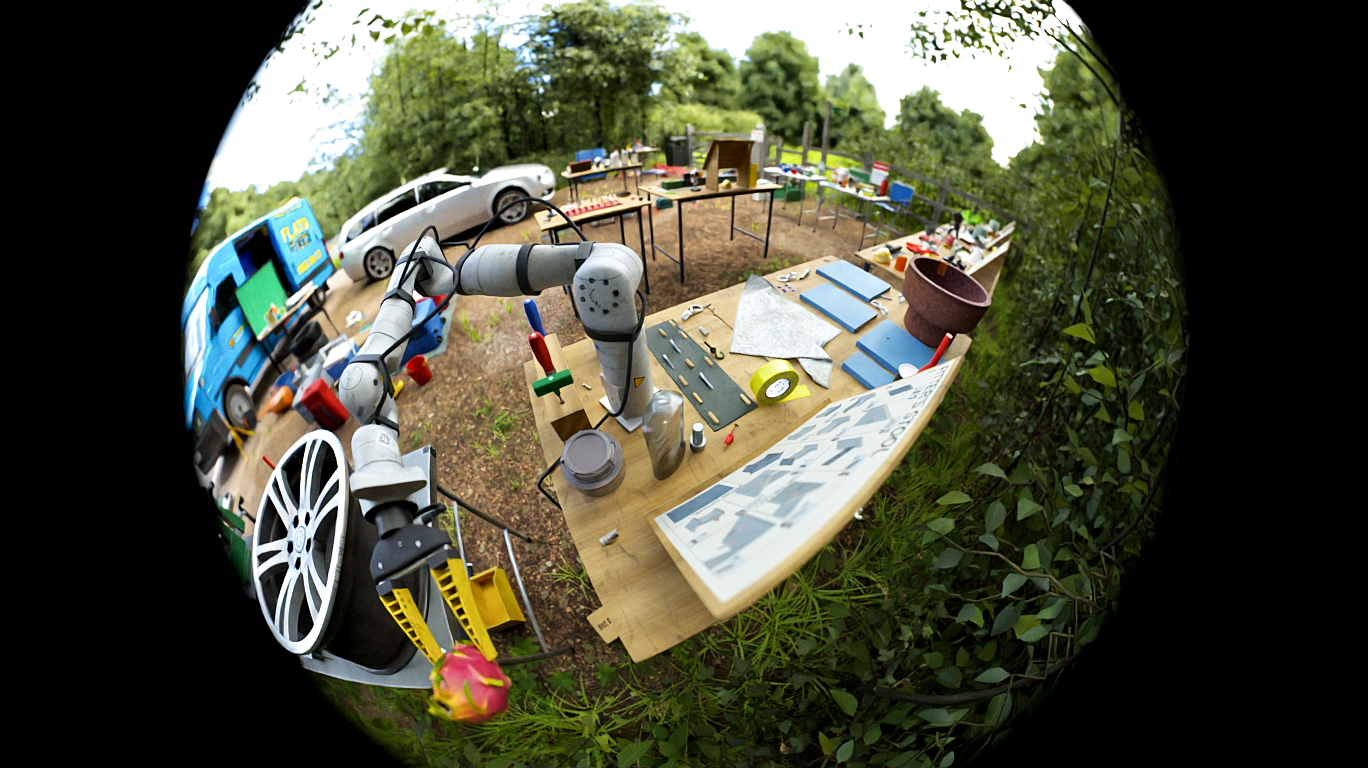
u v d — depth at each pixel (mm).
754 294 938
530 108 6295
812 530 185
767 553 186
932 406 247
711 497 399
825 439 379
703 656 662
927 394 282
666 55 6514
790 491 280
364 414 225
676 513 397
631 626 298
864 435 304
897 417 286
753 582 157
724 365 707
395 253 3470
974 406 750
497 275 402
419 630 119
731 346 753
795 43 12570
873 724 190
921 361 662
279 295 1674
